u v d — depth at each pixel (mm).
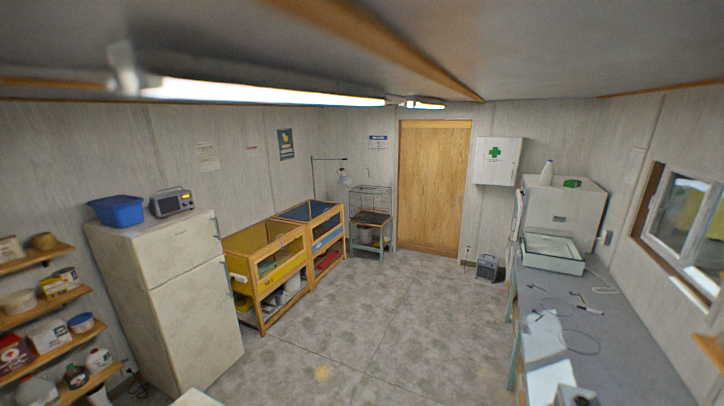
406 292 3428
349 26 355
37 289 1732
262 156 3273
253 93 711
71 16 352
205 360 2165
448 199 3888
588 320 1674
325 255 4089
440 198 3933
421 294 3381
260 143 3220
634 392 1244
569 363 1393
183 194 2009
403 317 3006
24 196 1635
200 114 2533
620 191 2186
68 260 1845
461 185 3752
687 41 551
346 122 4083
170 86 532
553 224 2570
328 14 311
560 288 1980
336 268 3991
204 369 2167
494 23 414
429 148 3780
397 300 3281
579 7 356
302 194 4066
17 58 582
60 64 593
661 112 1777
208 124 2614
